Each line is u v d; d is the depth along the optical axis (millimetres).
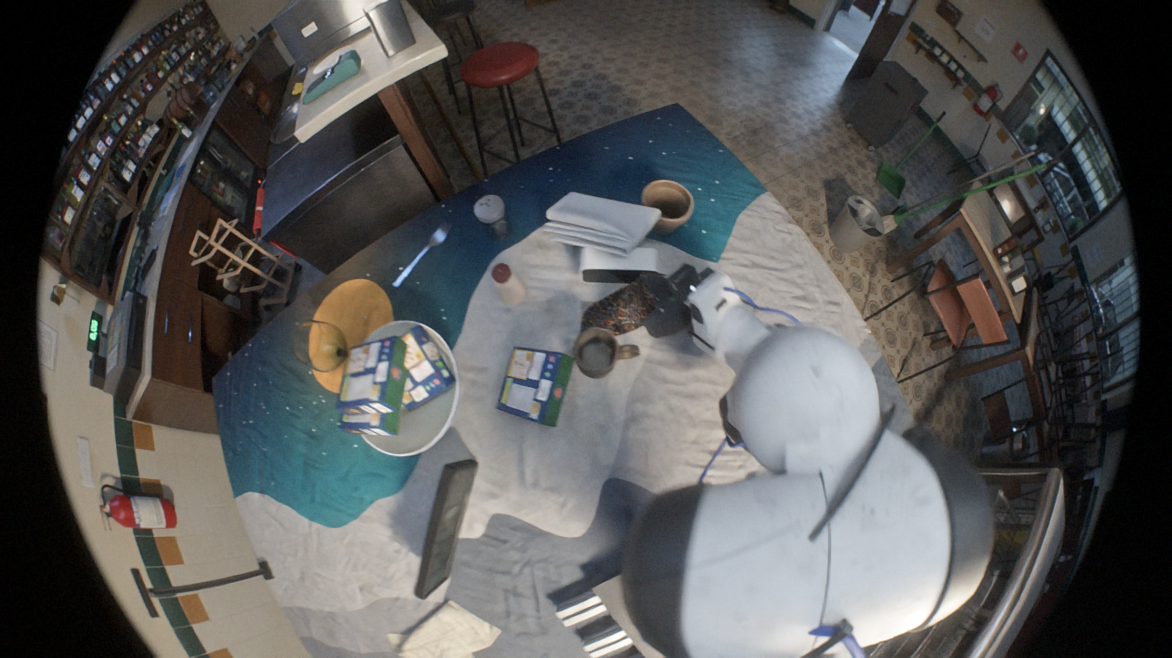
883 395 618
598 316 673
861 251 1604
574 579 532
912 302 1492
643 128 878
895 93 1340
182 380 712
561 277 731
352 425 484
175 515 460
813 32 2665
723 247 748
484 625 489
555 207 718
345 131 776
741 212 780
